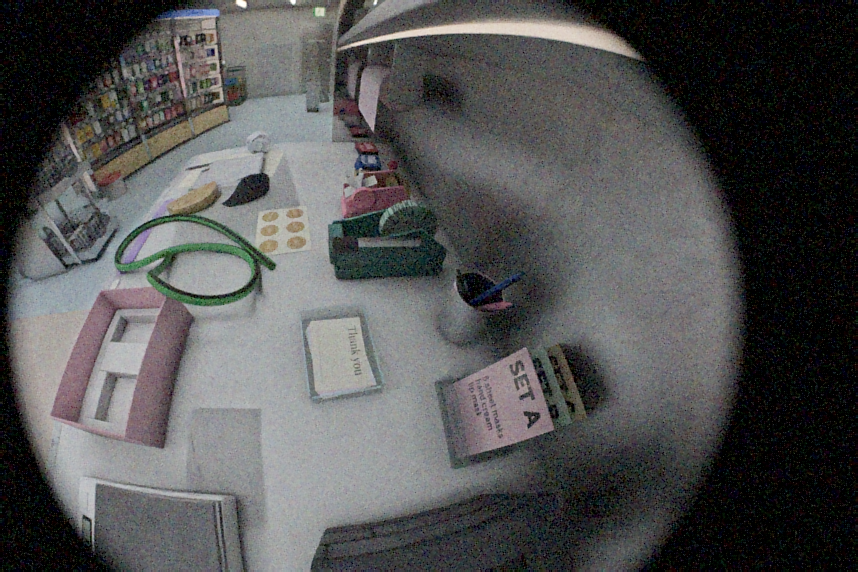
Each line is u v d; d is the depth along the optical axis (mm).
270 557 187
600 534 158
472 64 308
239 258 418
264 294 380
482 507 185
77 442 193
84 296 1239
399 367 339
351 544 149
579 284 224
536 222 276
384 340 360
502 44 106
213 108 3374
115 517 133
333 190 576
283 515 218
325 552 137
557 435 253
